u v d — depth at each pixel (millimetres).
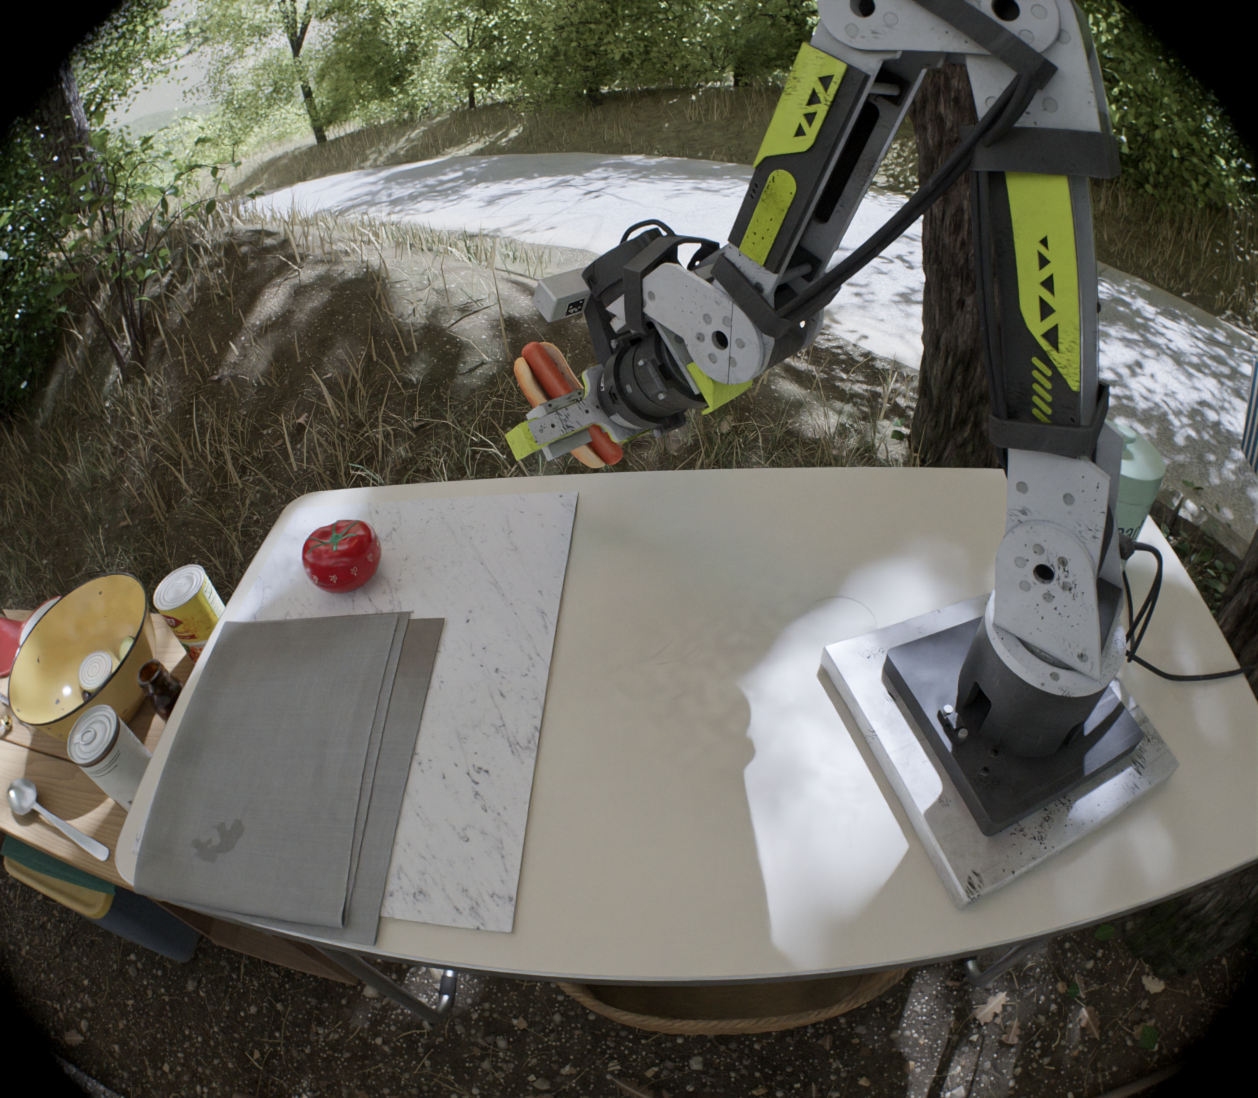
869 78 217
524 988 881
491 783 403
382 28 11030
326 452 1533
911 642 419
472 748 423
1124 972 718
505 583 537
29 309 1326
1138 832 314
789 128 256
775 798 383
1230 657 395
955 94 1041
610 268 402
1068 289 210
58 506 1577
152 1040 729
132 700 608
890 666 413
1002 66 173
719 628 488
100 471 1574
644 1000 844
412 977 893
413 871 358
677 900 340
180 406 1580
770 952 311
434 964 321
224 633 505
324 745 424
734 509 588
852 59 216
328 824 377
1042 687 307
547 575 540
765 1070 749
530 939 328
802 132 254
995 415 264
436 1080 756
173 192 1645
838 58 219
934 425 1546
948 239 1248
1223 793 312
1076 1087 597
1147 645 423
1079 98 159
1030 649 322
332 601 538
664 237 388
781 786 388
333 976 859
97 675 671
